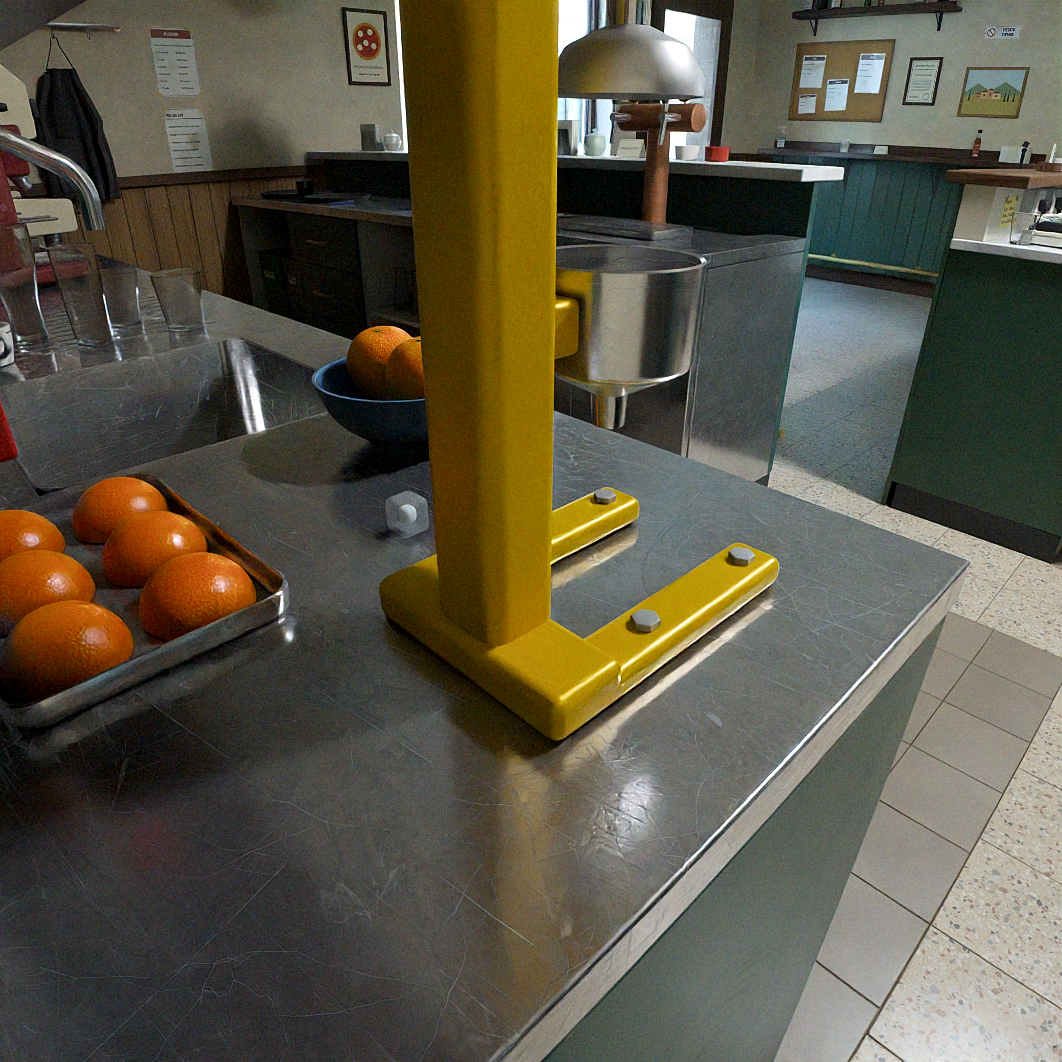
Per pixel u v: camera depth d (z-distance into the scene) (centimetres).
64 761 35.6
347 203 313.6
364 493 62.3
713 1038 51.3
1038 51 474.2
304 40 360.8
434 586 44.5
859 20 549.2
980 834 134.9
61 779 34.5
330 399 64.5
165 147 335.6
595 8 500.4
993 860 129.5
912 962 113.3
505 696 38.4
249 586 47.0
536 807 33.6
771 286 211.2
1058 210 231.8
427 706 39.5
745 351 213.9
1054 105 479.4
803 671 42.0
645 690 40.7
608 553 53.7
